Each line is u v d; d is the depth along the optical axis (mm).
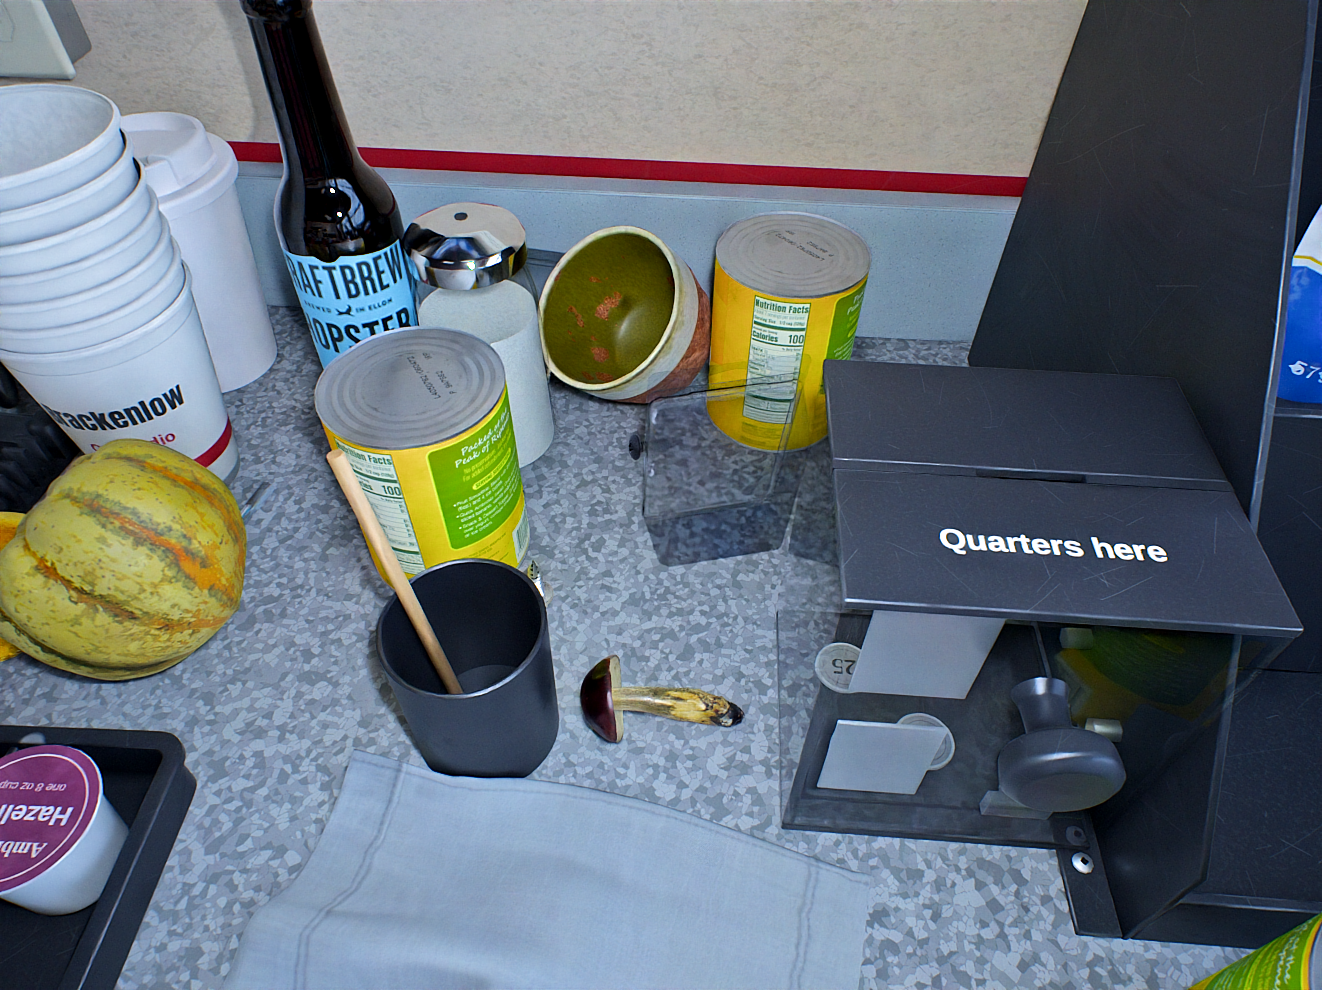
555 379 515
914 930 311
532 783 338
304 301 410
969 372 288
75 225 325
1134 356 325
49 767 299
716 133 478
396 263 406
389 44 456
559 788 339
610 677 339
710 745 358
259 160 509
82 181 321
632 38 445
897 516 244
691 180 499
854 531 240
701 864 323
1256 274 255
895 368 289
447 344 372
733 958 300
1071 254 387
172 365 384
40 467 444
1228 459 263
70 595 316
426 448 332
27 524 317
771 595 410
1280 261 245
